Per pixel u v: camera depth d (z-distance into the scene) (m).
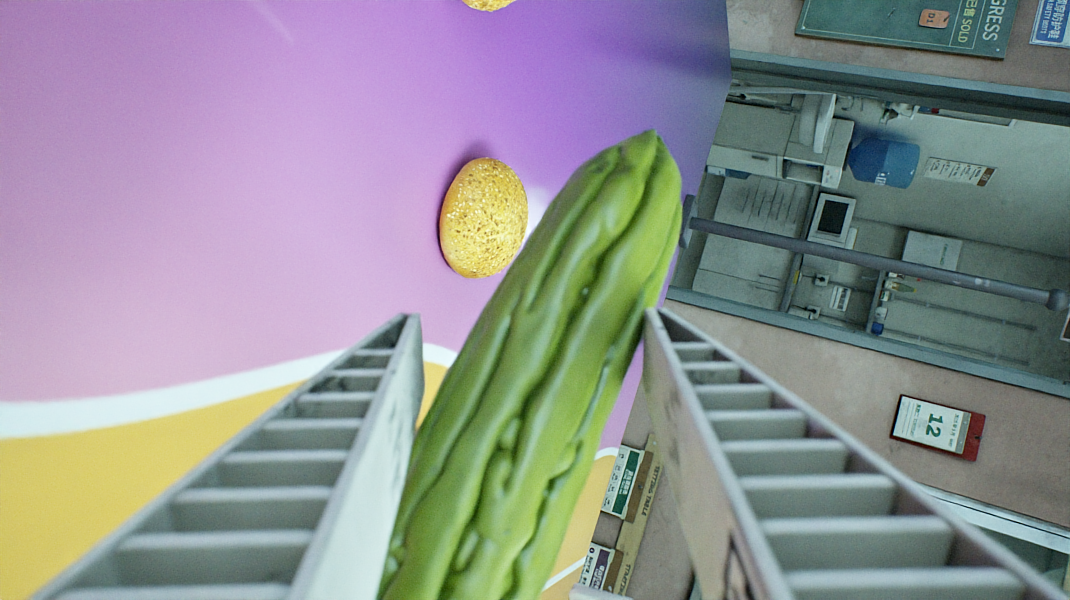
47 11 0.213
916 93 2.626
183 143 0.265
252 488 0.108
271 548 0.089
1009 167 4.648
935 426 2.268
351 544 0.099
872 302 5.822
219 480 0.107
